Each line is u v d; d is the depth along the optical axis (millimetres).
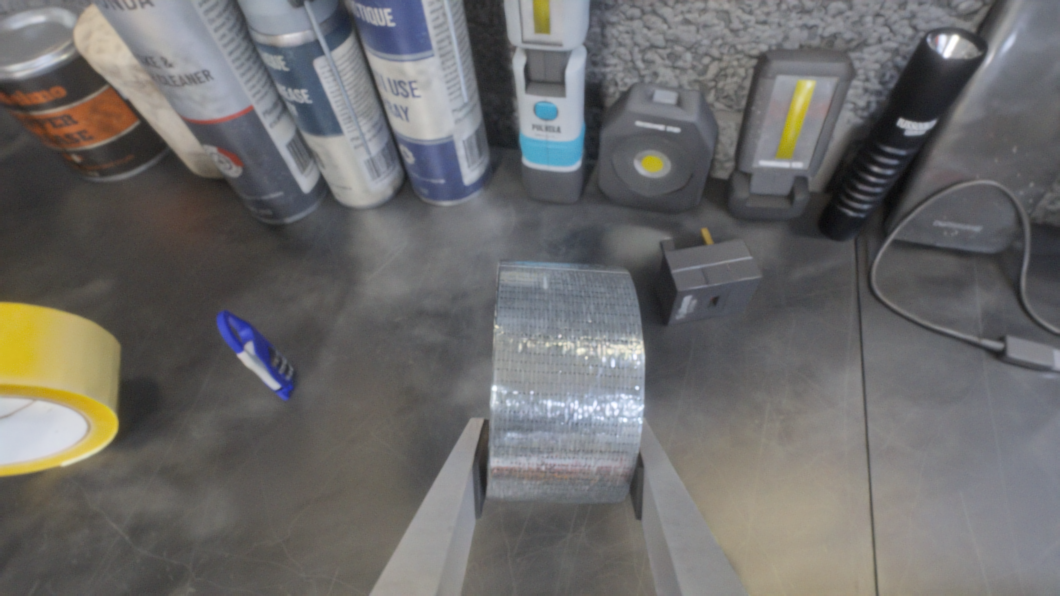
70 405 292
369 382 350
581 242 401
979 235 363
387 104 360
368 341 367
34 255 425
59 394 282
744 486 303
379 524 303
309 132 369
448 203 424
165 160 477
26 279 413
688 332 357
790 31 345
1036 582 271
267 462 325
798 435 316
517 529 297
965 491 295
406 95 341
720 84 388
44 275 414
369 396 345
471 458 182
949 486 296
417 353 360
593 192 427
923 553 280
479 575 286
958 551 279
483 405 338
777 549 284
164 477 324
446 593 136
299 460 325
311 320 378
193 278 404
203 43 307
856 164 344
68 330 299
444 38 318
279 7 297
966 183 343
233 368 361
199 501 315
